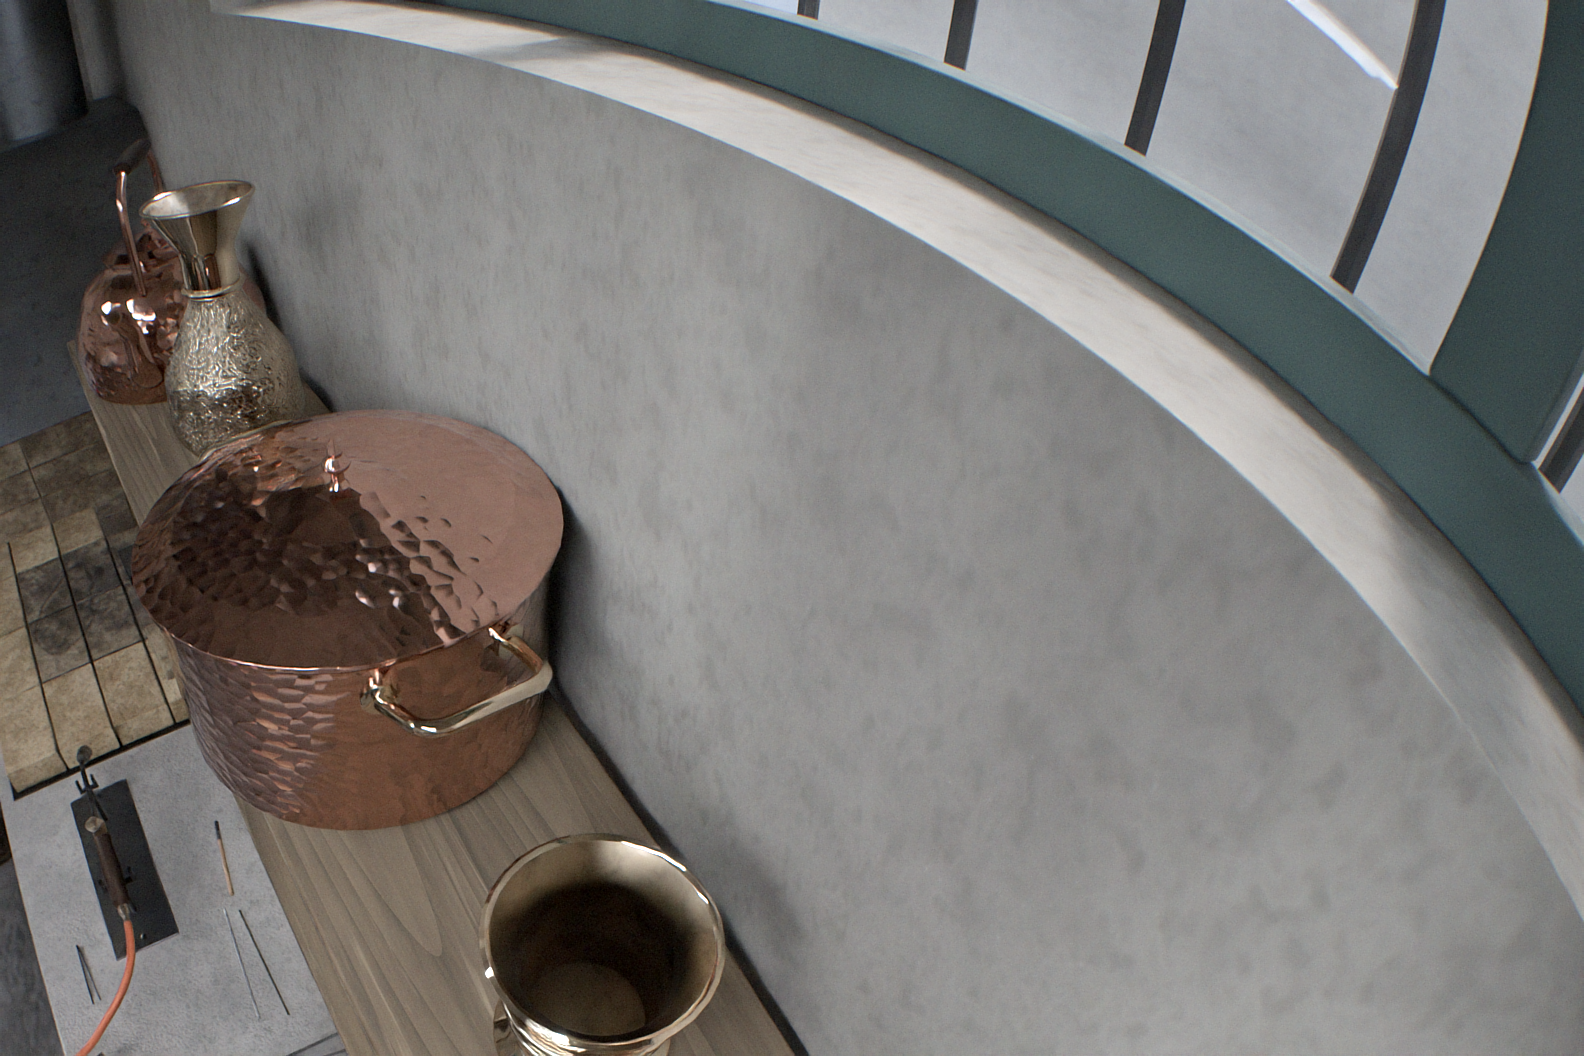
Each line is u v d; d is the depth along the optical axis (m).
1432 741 0.137
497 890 0.441
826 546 0.338
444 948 0.556
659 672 0.516
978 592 0.275
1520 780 0.119
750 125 0.271
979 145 0.249
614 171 0.316
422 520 0.486
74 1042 1.554
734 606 0.419
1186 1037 0.258
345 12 0.483
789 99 0.309
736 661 0.439
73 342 0.939
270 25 0.501
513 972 0.444
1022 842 0.307
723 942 0.427
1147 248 0.216
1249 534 0.167
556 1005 0.515
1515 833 0.119
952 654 0.302
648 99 0.287
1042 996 0.326
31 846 1.736
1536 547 0.128
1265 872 0.206
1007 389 0.219
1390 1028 0.173
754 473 0.356
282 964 1.609
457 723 0.459
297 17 0.483
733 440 0.356
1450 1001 0.150
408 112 0.425
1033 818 0.297
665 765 0.560
